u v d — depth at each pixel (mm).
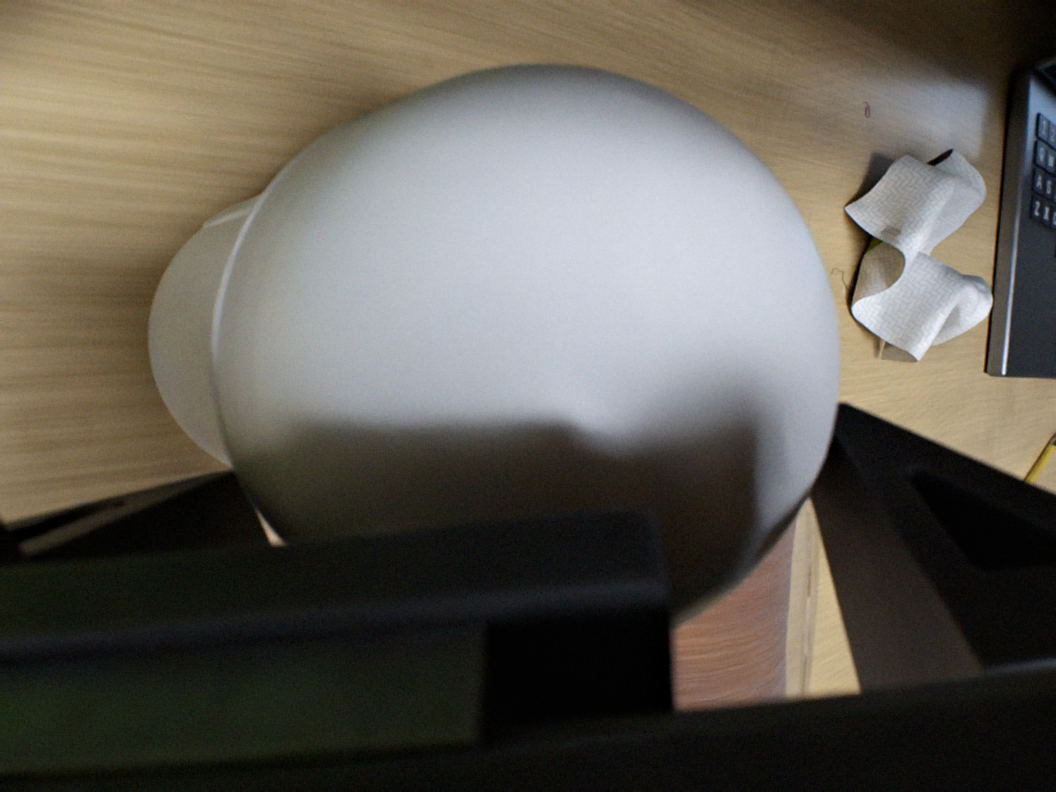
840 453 95
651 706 52
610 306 67
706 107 307
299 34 196
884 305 397
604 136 74
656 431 69
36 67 159
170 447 185
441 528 51
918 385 465
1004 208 523
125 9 169
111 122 170
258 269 86
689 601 82
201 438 148
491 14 235
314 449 75
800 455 81
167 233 180
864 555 90
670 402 69
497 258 68
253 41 189
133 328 177
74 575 51
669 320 69
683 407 69
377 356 70
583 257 68
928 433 482
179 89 178
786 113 345
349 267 72
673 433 69
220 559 51
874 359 423
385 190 74
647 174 72
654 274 69
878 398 431
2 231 158
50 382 167
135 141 173
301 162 95
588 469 68
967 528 85
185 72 179
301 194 85
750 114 327
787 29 340
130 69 171
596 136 74
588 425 67
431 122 77
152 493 93
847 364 403
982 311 398
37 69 159
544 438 67
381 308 70
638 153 73
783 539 229
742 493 75
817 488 106
